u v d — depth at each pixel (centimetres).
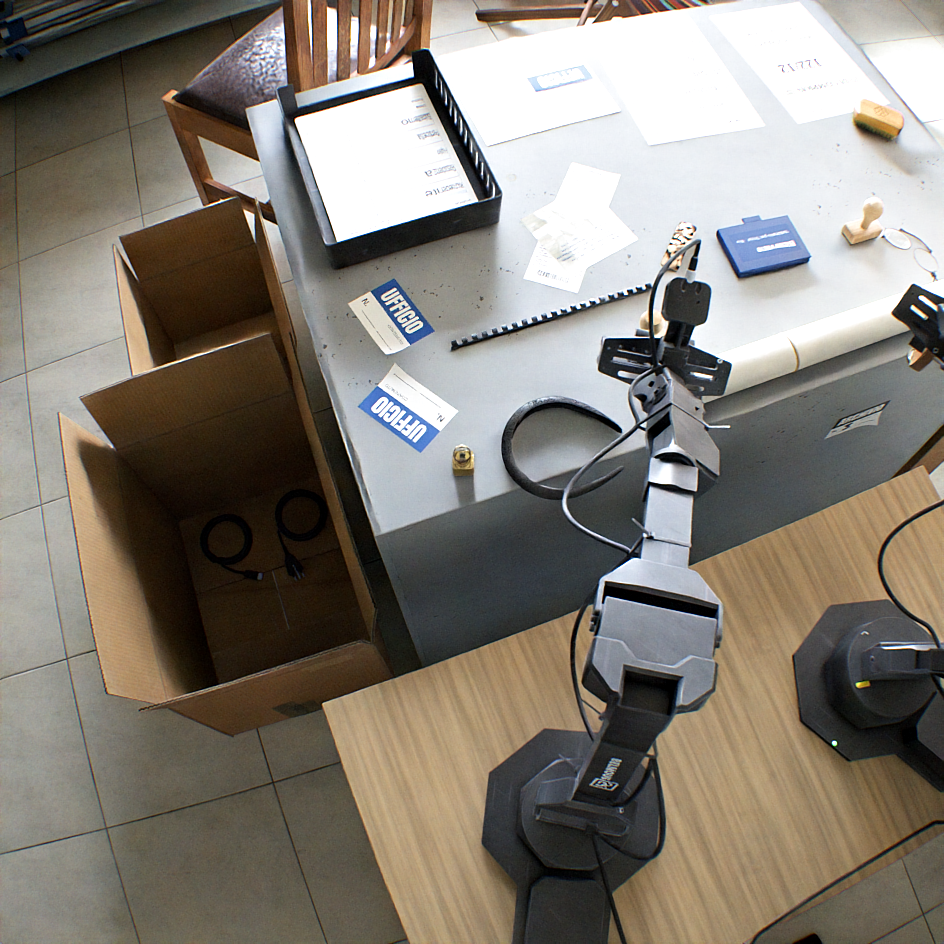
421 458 110.8
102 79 265.3
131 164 247.6
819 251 124.3
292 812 174.1
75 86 264.6
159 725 181.2
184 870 168.2
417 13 186.7
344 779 177.1
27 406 213.7
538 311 119.6
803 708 103.0
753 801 99.3
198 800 174.6
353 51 193.3
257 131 134.5
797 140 133.8
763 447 129.9
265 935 162.9
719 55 142.2
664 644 65.6
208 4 252.0
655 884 95.5
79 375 217.3
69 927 161.5
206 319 215.8
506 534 123.1
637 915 94.0
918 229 126.6
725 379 99.8
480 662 107.0
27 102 262.7
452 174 128.7
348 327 118.8
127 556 150.9
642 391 93.6
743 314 119.5
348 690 175.0
